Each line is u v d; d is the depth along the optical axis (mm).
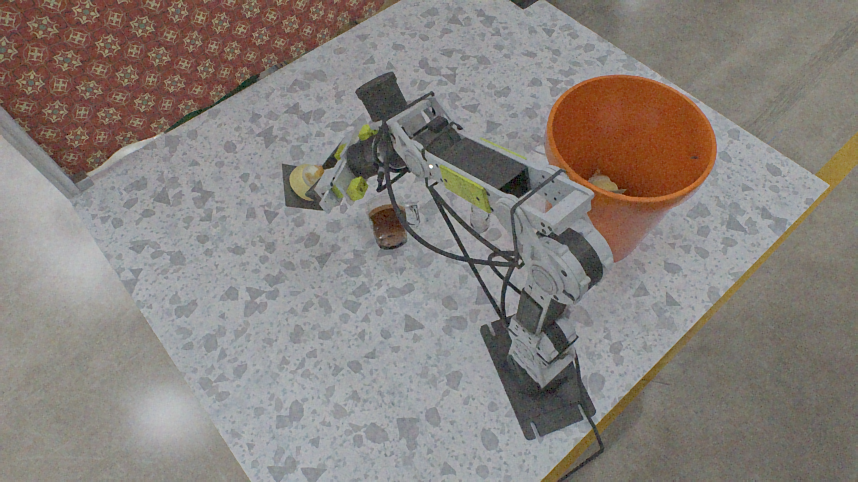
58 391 1732
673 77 2348
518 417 917
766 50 2417
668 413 1657
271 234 1118
